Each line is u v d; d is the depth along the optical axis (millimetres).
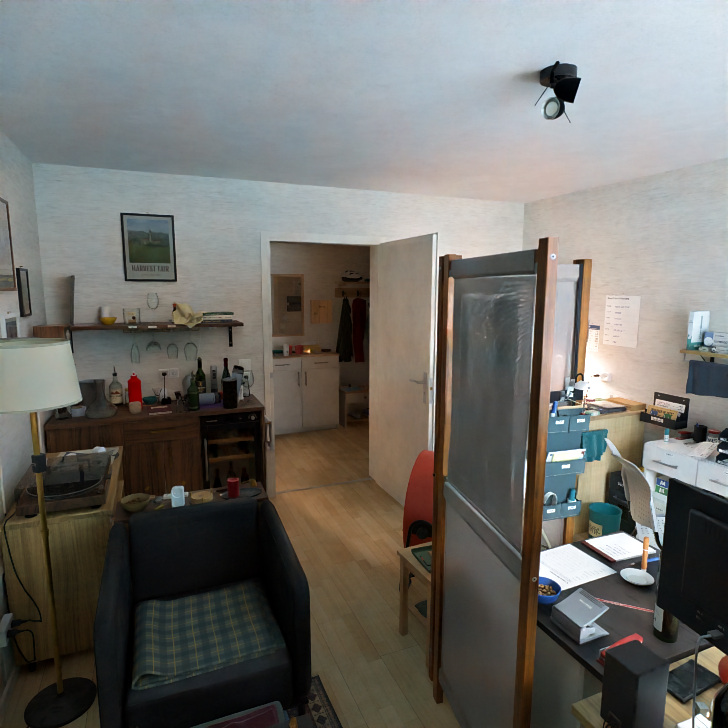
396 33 1570
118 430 3208
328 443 5583
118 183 3410
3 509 2202
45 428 3029
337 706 2076
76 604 2254
